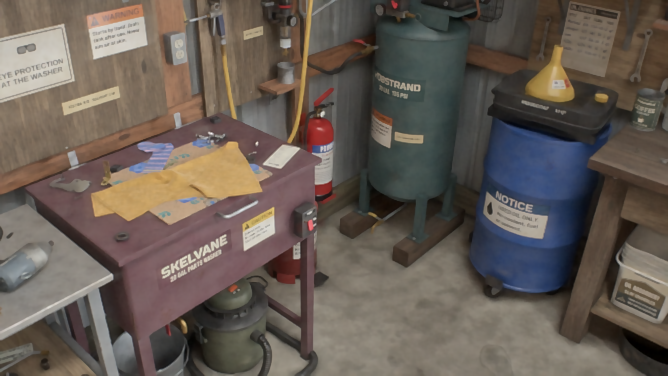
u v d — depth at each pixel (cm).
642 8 235.1
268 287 279.4
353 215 315.9
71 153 189.7
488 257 268.0
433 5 253.2
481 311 269.0
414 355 245.9
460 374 237.8
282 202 193.6
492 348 250.0
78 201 173.3
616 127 265.2
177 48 210.7
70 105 191.7
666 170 205.4
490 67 291.3
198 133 212.2
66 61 185.4
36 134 186.5
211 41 224.7
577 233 255.7
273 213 192.1
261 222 189.2
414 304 272.0
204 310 226.2
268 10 237.1
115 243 156.8
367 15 298.4
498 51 288.4
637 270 230.5
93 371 176.0
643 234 243.5
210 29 222.4
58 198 174.4
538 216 245.2
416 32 251.9
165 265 164.6
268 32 244.8
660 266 223.4
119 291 161.2
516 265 259.7
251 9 233.7
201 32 219.8
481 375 237.5
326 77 291.7
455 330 258.5
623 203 215.3
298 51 264.9
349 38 294.7
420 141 274.8
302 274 222.1
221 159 195.3
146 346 170.7
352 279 285.8
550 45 265.8
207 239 173.6
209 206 172.9
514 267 260.6
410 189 287.8
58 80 185.7
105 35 192.2
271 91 247.0
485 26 289.2
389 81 266.6
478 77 302.2
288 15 239.1
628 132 230.5
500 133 243.4
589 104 229.6
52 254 157.9
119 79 201.8
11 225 168.5
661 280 225.4
